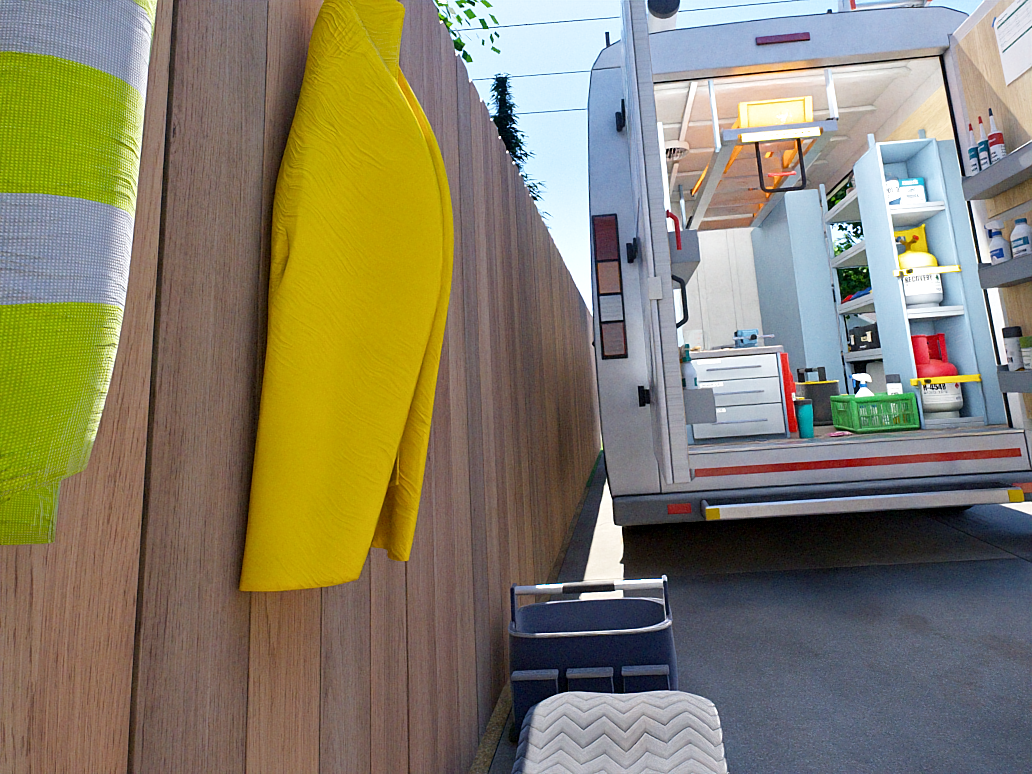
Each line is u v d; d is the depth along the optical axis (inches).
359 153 28.51
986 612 77.26
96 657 16.96
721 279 207.62
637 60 77.49
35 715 15.09
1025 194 89.37
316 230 26.49
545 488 104.73
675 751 45.81
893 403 108.94
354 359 26.78
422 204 28.56
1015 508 128.93
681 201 194.37
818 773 48.71
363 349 26.99
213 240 23.19
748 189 189.72
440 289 28.08
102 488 17.57
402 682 37.73
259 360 25.56
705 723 48.44
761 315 202.95
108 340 11.25
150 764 18.41
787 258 166.51
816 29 111.89
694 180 192.23
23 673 14.91
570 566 110.21
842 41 111.11
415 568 41.26
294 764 25.77
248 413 24.50
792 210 163.81
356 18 29.99
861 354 143.36
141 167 19.98
